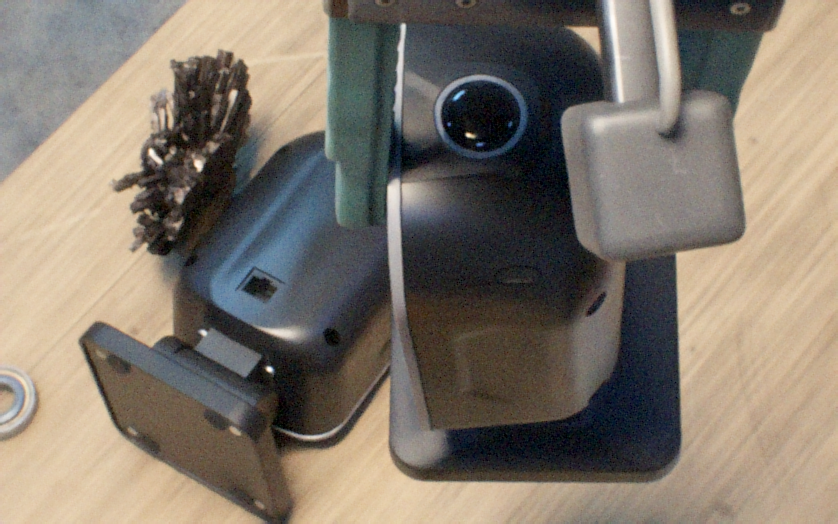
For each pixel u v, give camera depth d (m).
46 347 0.906
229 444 0.810
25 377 0.891
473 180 0.503
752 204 0.904
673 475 0.849
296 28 0.972
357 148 0.485
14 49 1.901
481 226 0.502
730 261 0.892
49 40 1.902
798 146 0.915
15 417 0.884
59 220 0.935
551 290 0.510
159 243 0.880
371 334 0.844
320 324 0.828
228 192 0.899
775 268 0.888
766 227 0.898
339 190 0.508
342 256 0.842
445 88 0.509
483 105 0.506
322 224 0.849
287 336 0.825
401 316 0.514
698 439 0.855
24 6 1.923
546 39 0.524
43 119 1.862
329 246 0.844
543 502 0.849
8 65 1.893
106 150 0.950
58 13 1.915
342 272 0.839
